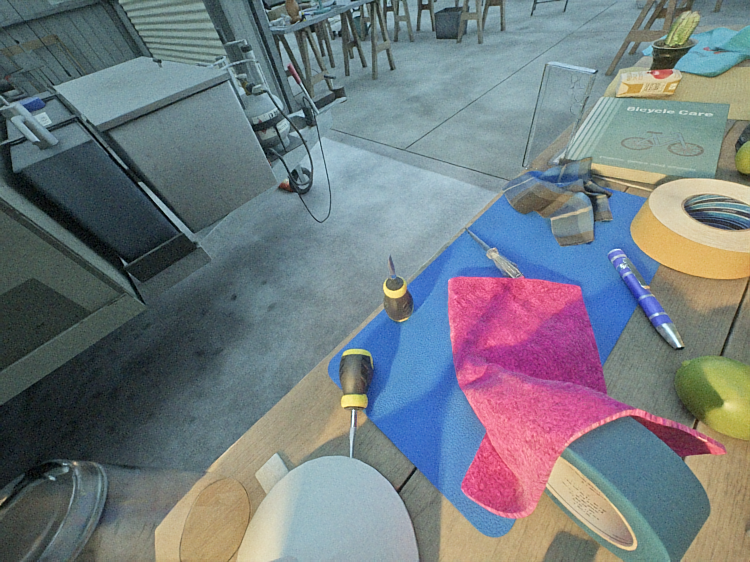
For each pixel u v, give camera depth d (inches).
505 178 78.10
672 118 21.51
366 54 182.05
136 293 37.51
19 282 28.08
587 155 20.45
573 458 7.36
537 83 112.68
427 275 17.19
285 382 51.43
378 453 11.85
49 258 28.76
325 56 196.43
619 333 13.19
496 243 17.88
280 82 113.70
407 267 63.79
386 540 8.97
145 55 220.21
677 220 14.27
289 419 13.32
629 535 7.82
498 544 9.60
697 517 6.73
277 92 116.11
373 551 8.55
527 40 146.94
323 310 60.16
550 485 9.72
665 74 24.57
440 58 152.29
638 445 7.08
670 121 21.32
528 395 9.02
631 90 25.79
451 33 169.98
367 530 8.86
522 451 8.64
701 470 9.92
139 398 54.32
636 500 6.52
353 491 9.79
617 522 8.40
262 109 52.81
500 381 10.47
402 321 15.49
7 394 31.11
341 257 69.33
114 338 65.02
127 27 207.99
